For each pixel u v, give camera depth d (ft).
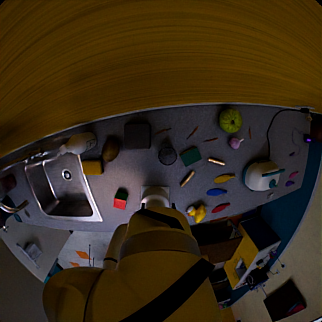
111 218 2.174
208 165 1.917
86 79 0.331
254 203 2.216
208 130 1.756
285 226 3.725
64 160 2.378
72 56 0.181
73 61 0.202
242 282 5.020
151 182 1.970
